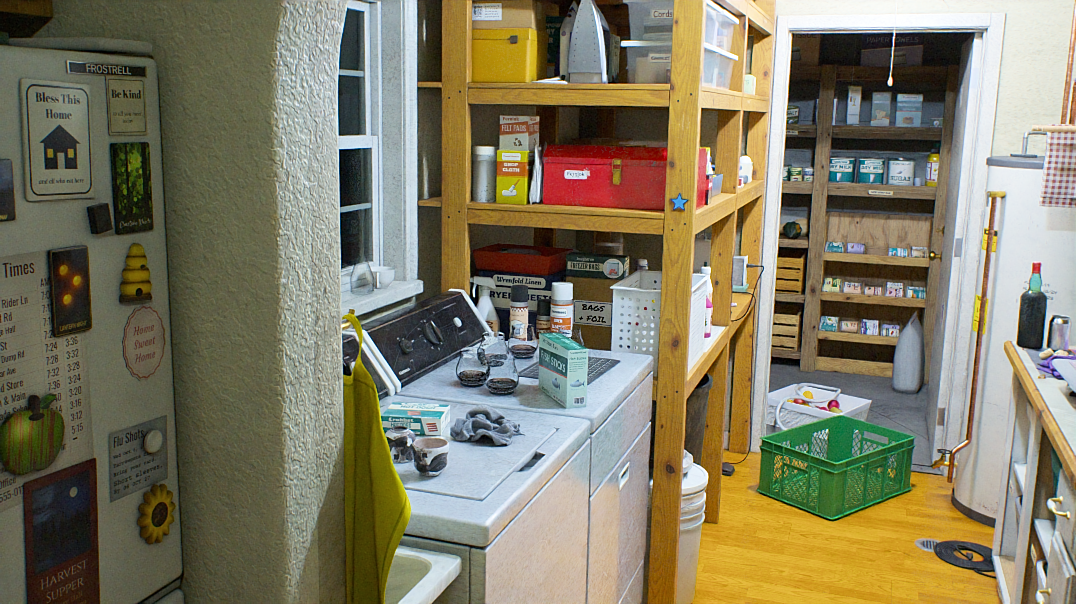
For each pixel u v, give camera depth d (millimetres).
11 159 832
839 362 6464
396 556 1766
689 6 2834
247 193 999
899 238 6553
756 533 3947
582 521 2383
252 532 1070
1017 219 3846
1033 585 2984
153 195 998
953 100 5907
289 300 1040
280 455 1052
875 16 4377
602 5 3827
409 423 2229
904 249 6215
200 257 1032
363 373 1213
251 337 1027
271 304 1019
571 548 2309
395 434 2053
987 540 3923
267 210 1000
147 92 978
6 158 827
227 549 1086
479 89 3093
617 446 2666
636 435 2881
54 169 872
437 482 1949
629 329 3112
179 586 1119
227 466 1067
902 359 5961
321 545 1144
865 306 6700
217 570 1096
